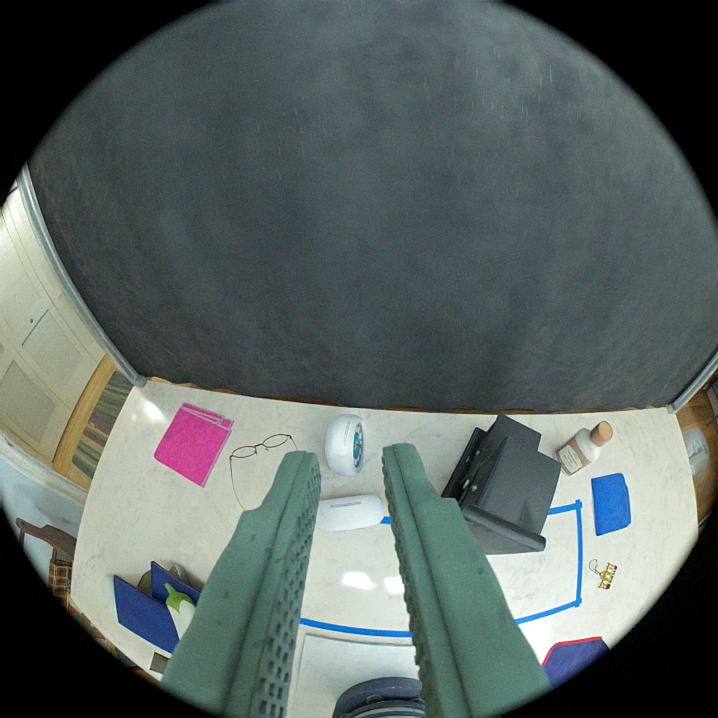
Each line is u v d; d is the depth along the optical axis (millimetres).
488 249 268
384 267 315
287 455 84
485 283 305
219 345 460
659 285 211
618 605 151
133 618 173
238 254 320
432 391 489
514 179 201
